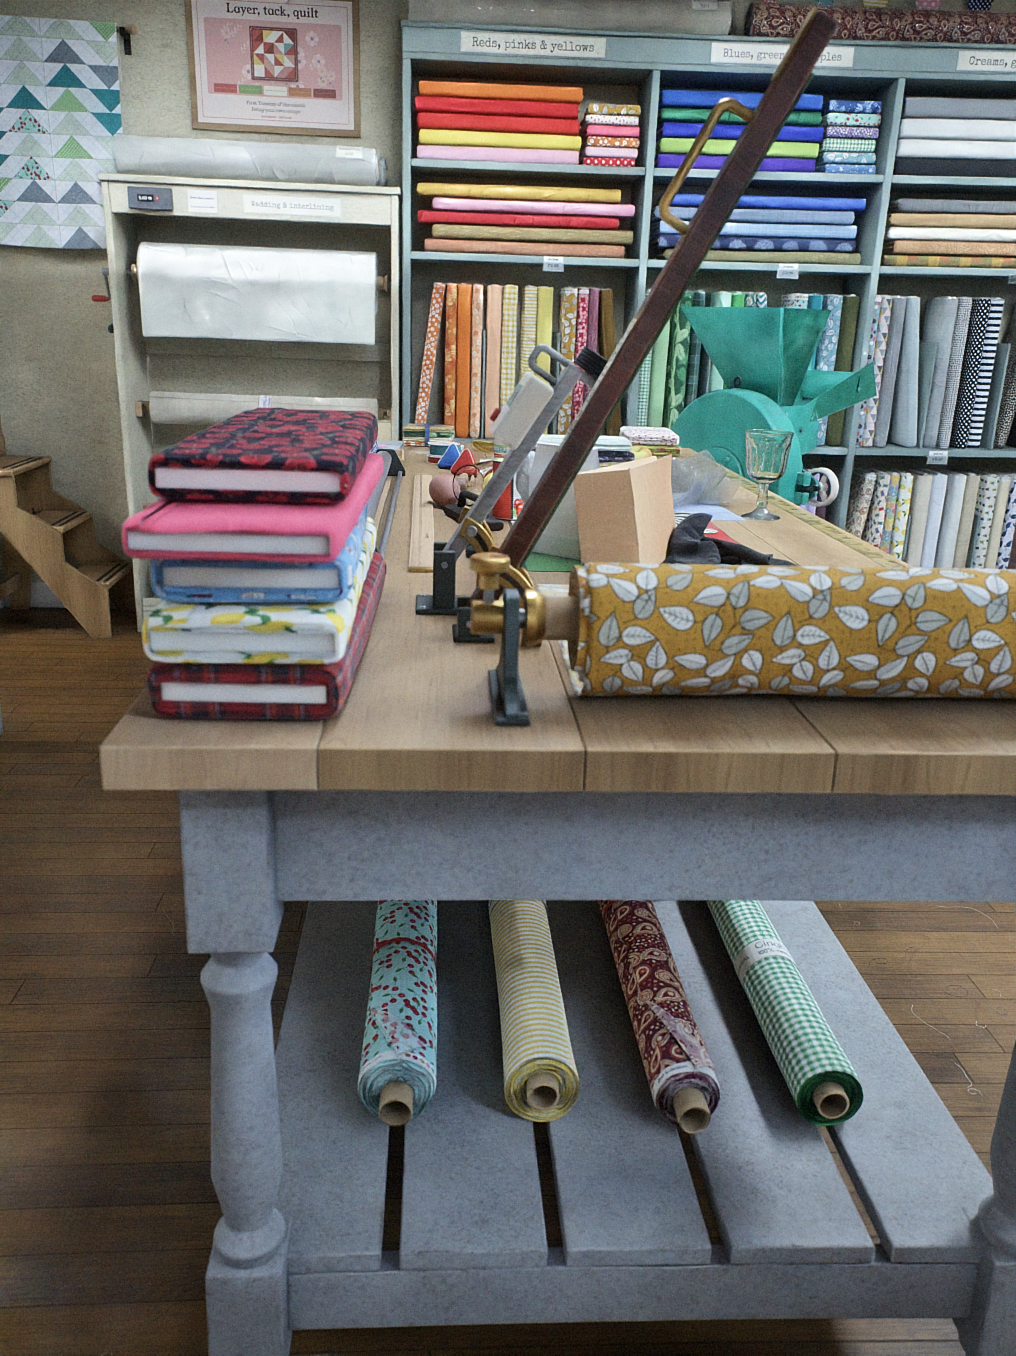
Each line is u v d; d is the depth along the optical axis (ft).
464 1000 5.412
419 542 5.826
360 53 13.652
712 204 3.762
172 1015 6.706
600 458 8.192
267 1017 3.666
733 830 3.542
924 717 3.504
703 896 3.610
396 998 4.850
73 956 7.281
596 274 14.484
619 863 3.556
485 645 4.118
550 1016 4.801
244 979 3.546
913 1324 4.831
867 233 13.921
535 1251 4.002
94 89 13.422
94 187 13.729
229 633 3.155
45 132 13.521
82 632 14.374
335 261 13.447
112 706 11.780
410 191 13.220
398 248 13.388
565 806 3.484
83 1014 6.697
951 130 13.447
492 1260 4.002
